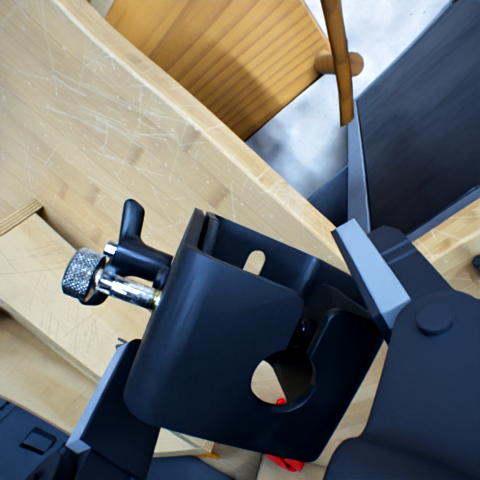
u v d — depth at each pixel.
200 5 0.579
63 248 0.293
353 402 0.342
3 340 0.411
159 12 0.605
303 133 1.109
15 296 0.243
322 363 0.071
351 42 0.907
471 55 0.436
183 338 0.065
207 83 0.665
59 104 0.228
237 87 0.653
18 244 0.264
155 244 0.285
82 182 0.267
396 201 0.340
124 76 0.203
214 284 0.064
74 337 0.262
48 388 0.421
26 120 0.245
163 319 0.067
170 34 0.624
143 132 0.223
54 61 0.210
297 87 0.622
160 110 0.210
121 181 0.254
